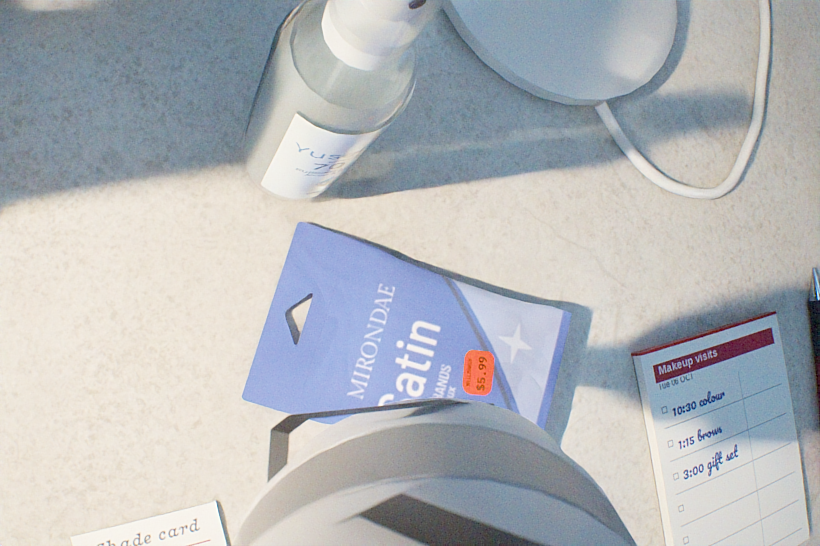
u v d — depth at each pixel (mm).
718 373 342
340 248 291
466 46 327
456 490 86
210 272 277
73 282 260
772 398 353
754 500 341
